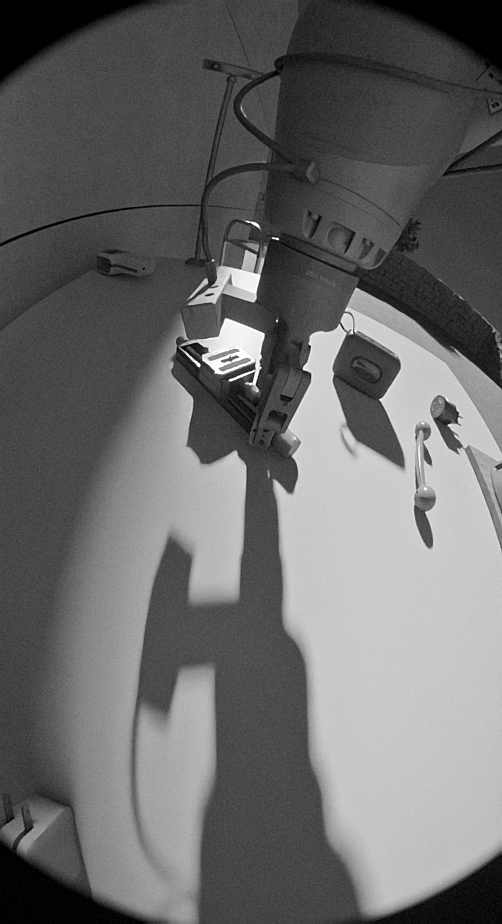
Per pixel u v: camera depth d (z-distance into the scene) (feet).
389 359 1.077
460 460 1.234
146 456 0.724
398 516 0.841
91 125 0.667
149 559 0.560
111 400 0.813
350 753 0.364
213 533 0.646
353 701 0.453
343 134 0.196
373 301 16.352
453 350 18.186
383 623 0.595
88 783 0.198
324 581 0.640
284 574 0.628
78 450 0.665
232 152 3.574
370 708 0.443
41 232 0.948
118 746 0.285
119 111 0.763
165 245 3.021
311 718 0.419
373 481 0.910
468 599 0.689
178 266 1.924
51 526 0.515
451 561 0.778
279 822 0.236
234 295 0.555
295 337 0.548
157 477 0.695
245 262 12.867
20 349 0.851
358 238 0.345
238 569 0.608
